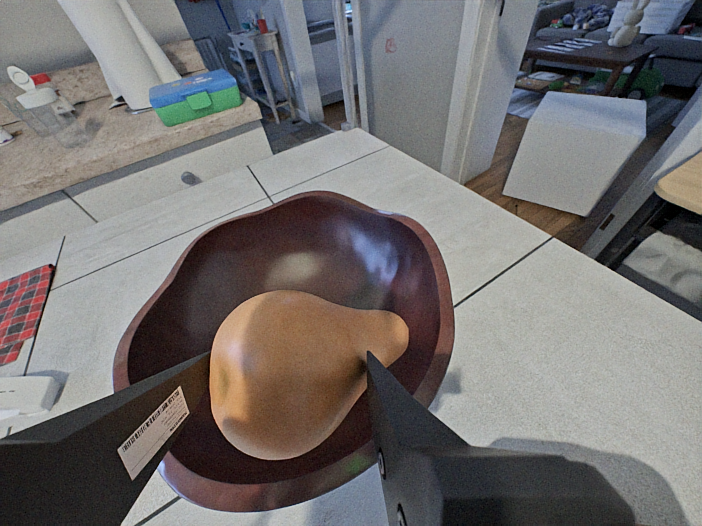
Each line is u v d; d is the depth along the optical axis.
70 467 0.063
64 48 0.836
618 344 0.260
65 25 0.811
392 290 0.272
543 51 2.227
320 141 0.648
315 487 0.132
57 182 0.535
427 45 1.270
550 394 0.239
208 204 0.516
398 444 0.061
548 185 1.481
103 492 0.071
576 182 1.388
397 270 0.272
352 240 0.309
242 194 0.526
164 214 0.510
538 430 0.222
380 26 1.449
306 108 2.758
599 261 0.690
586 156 1.289
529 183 1.536
